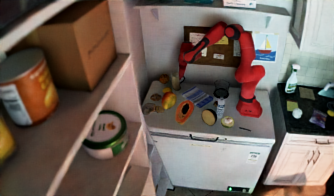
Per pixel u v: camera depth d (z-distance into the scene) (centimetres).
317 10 124.0
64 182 79.2
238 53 197.1
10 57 55.9
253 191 217.9
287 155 181.0
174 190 230.2
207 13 183.1
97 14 62.3
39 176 44.2
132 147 90.9
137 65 205.2
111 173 81.9
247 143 169.4
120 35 77.2
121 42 78.8
